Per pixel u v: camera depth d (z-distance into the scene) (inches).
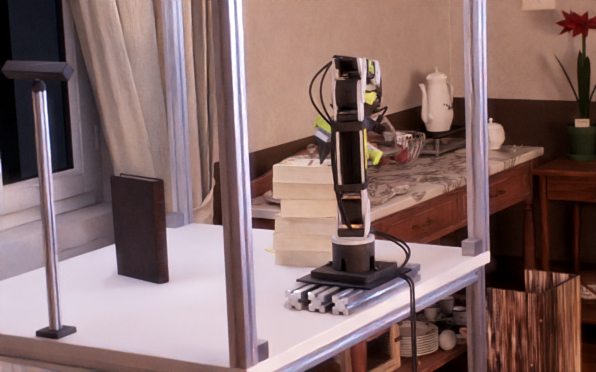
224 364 110.17
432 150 220.45
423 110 220.04
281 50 197.21
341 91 124.75
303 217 138.70
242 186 107.22
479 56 138.86
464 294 244.88
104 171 174.78
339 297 122.27
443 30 236.85
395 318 128.63
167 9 157.45
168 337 117.93
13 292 134.66
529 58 232.23
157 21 165.91
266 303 127.01
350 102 124.99
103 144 174.16
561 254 235.01
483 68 139.87
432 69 234.47
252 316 108.83
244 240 107.34
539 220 236.01
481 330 143.75
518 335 193.93
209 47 170.37
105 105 160.19
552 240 235.41
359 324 122.49
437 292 135.95
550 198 217.10
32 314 126.75
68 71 114.62
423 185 194.88
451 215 198.95
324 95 207.20
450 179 198.39
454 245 244.89
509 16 232.83
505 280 240.44
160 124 162.44
